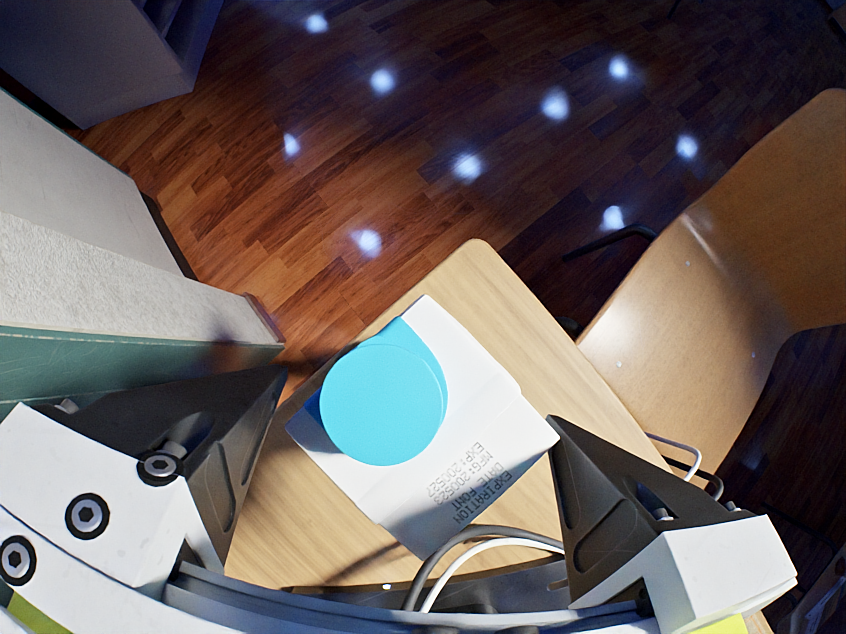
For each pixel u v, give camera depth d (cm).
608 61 109.3
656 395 54.1
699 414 54.3
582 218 103.0
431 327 10.6
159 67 83.2
